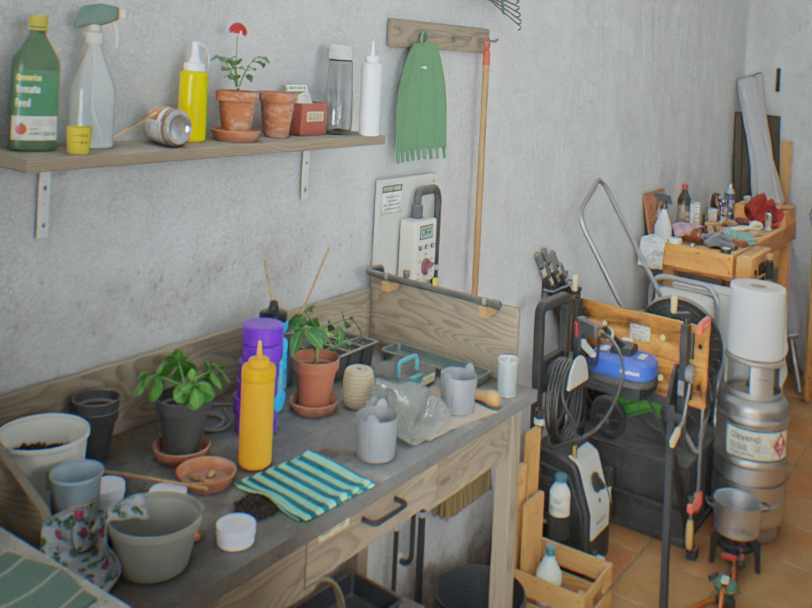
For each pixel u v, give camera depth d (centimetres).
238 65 224.7
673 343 354.1
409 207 285.8
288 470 184.1
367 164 270.4
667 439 337.8
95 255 192.8
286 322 213.8
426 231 281.9
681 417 337.8
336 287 261.0
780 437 375.6
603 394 413.5
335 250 259.7
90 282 192.1
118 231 197.4
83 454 168.8
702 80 537.6
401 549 294.9
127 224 199.3
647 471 376.4
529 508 300.9
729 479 377.8
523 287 357.4
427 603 309.5
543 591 290.1
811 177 591.1
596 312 371.6
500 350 244.5
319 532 167.4
